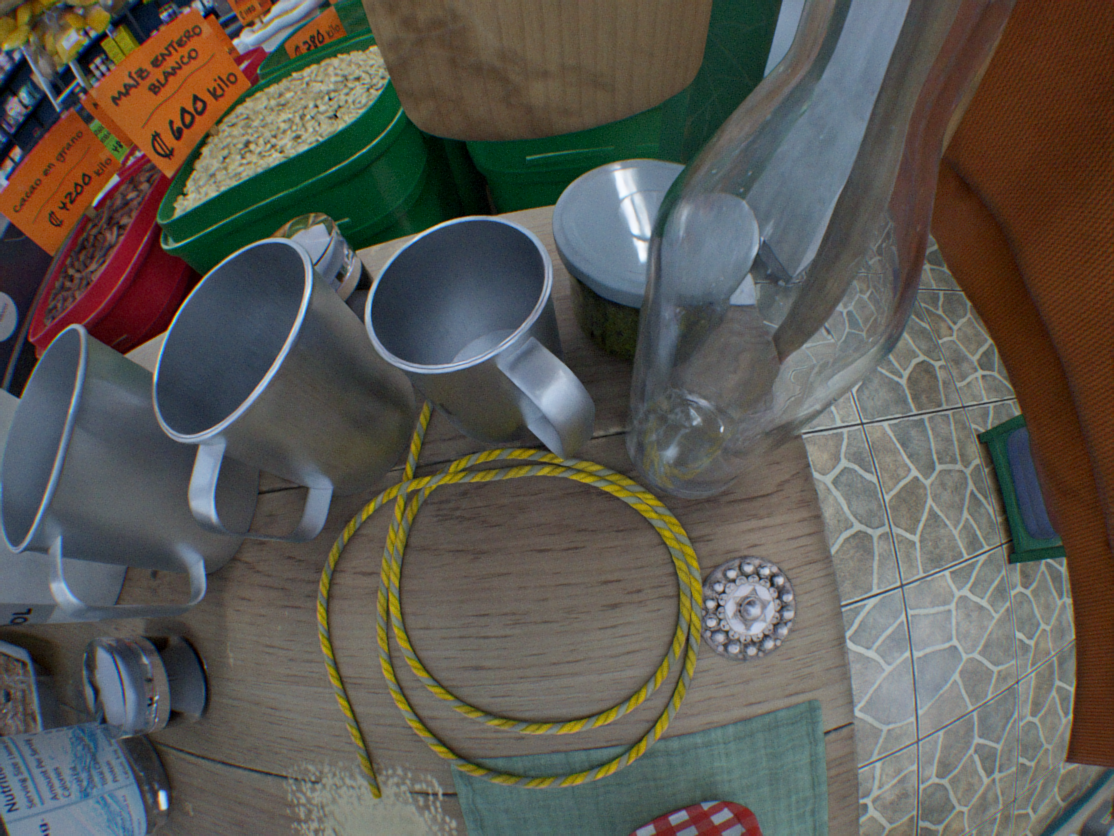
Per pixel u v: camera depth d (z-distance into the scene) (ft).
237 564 0.626
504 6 0.204
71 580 0.455
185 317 0.406
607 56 0.266
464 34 0.219
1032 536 2.702
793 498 0.632
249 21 1.953
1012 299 0.366
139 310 1.076
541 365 0.441
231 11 2.927
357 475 0.602
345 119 0.980
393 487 0.626
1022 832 1.970
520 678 0.573
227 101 1.004
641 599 0.600
